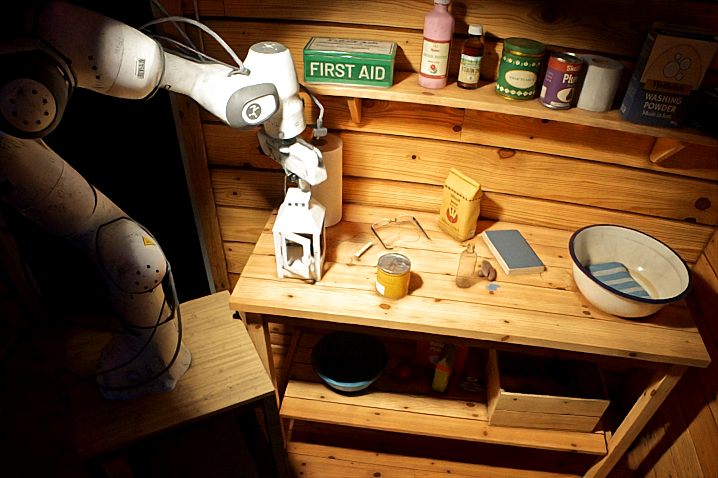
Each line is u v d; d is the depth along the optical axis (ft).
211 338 4.026
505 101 3.698
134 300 3.065
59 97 2.041
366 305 4.035
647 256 4.419
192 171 4.901
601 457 5.271
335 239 4.620
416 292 4.176
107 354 3.513
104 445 3.300
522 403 4.940
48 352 6.587
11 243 6.217
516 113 3.676
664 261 4.297
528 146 4.399
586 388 5.410
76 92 8.298
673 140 3.869
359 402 5.370
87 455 3.242
